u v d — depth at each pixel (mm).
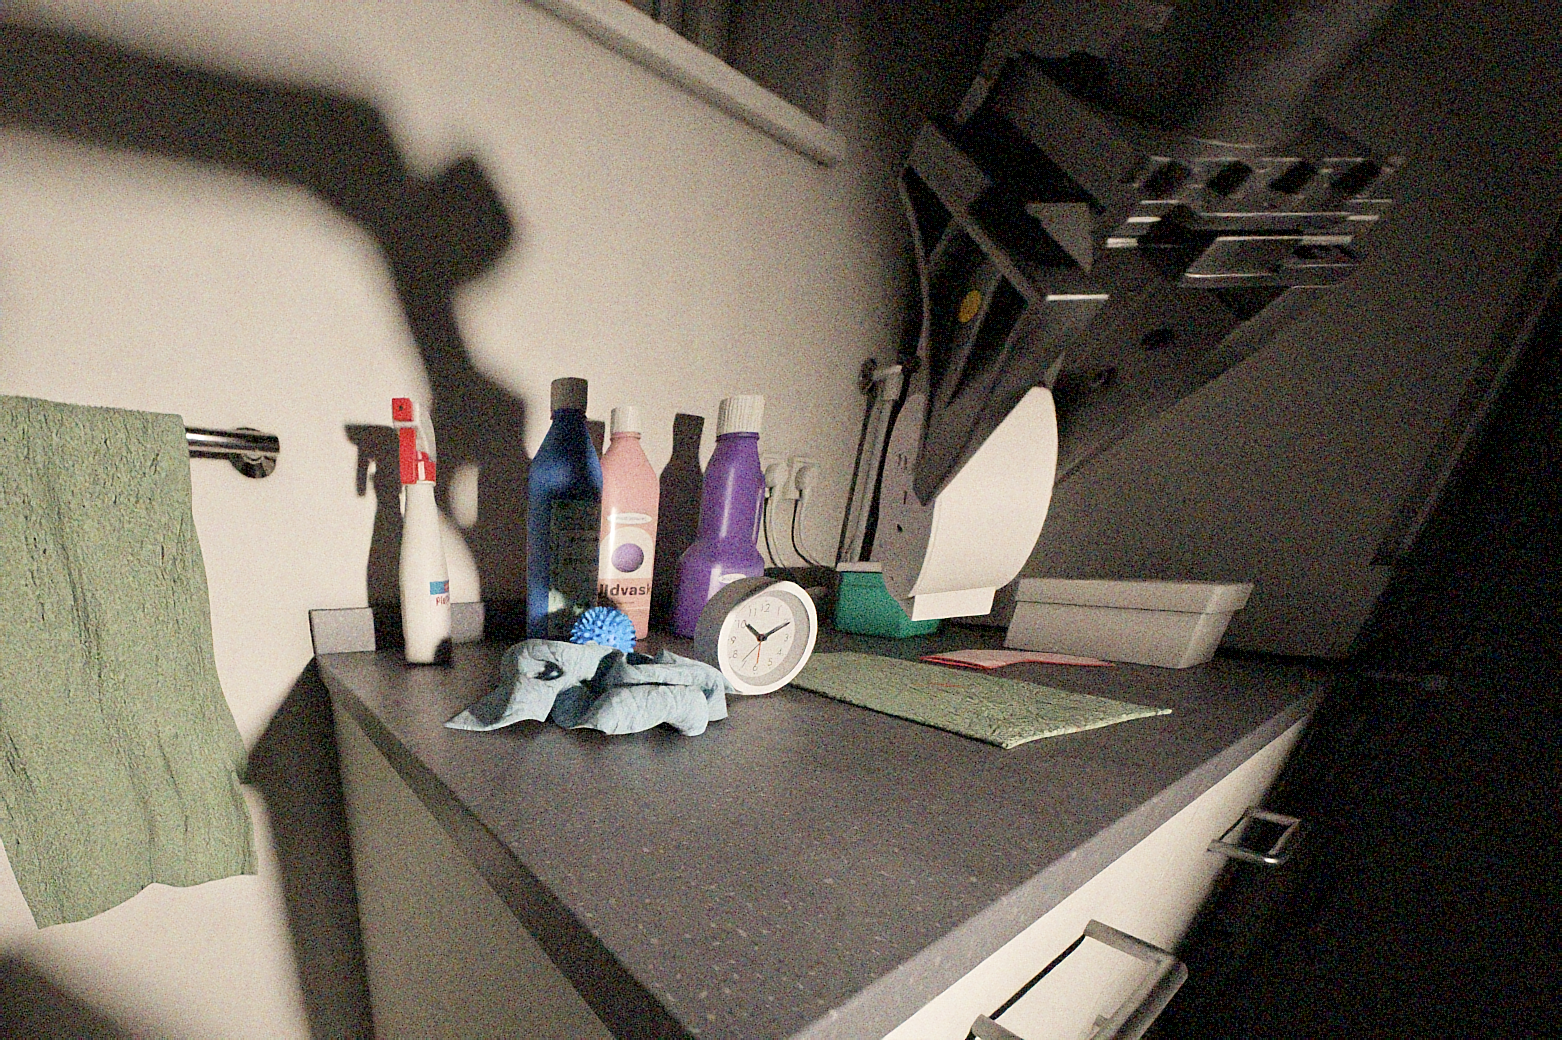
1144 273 190
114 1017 629
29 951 564
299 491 553
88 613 433
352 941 759
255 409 514
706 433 783
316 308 512
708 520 677
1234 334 170
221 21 425
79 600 431
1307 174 142
